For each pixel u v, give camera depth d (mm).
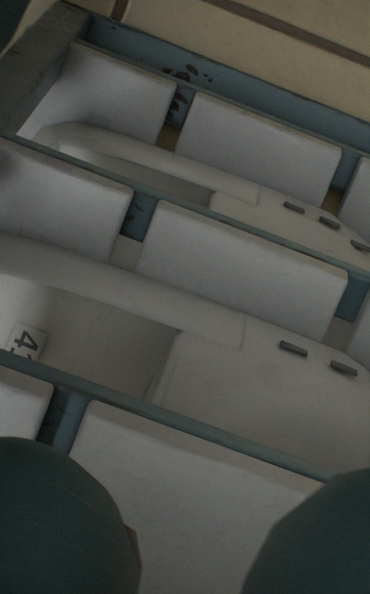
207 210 692
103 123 880
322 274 681
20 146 670
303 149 884
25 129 882
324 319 689
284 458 493
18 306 650
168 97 873
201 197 864
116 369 667
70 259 659
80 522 123
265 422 636
